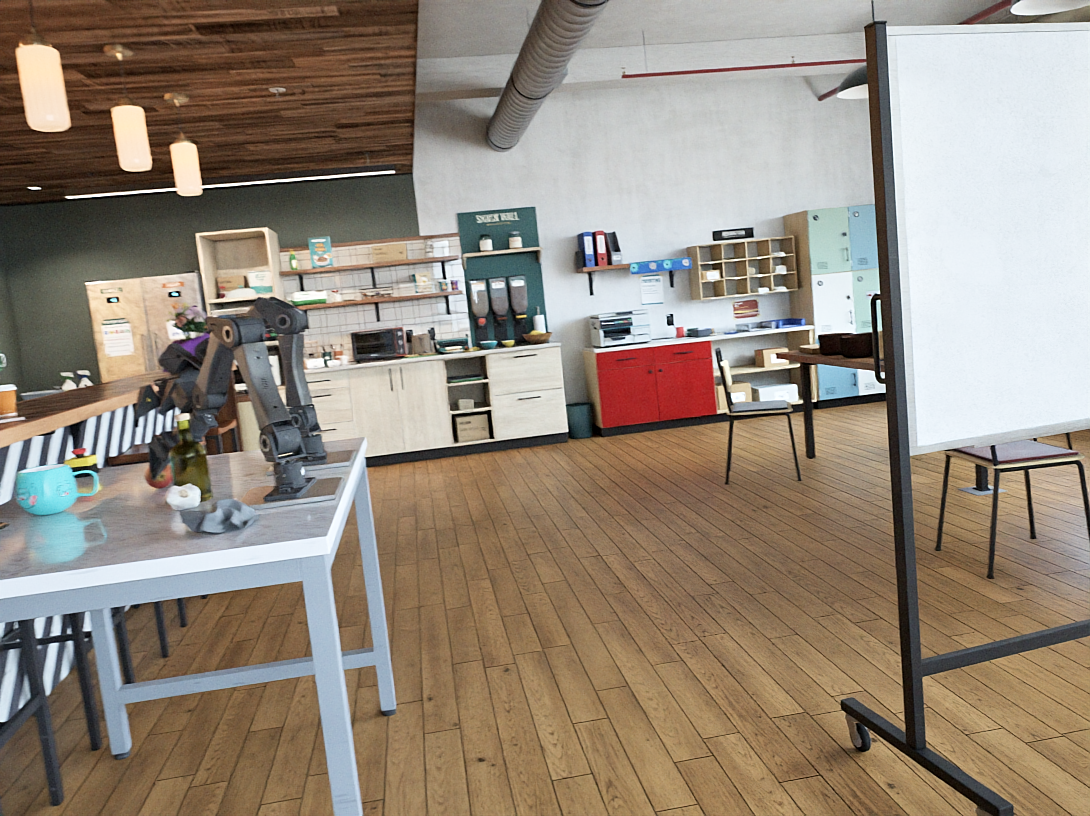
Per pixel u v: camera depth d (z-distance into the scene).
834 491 5.279
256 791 2.537
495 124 7.413
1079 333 2.212
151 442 2.223
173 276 7.222
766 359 8.321
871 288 8.343
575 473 6.587
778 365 8.351
